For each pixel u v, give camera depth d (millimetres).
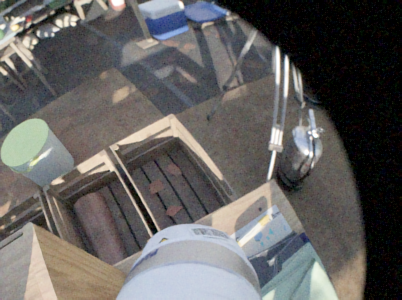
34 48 2340
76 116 1741
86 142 1644
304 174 809
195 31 1447
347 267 768
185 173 1308
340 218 822
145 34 1524
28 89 2112
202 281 82
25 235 231
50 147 1375
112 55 1764
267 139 1099
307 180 955
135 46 1682
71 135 1716
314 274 297
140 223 1372
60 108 1836
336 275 804
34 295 214
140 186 1413
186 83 1409
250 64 1190
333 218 849
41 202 1324
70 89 1860
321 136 903
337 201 839
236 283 82
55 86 1953
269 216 376
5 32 1314
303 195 963
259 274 369
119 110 1587
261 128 1123
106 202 1486
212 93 1311
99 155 1244
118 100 1610
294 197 991
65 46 2086
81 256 310
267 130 1102
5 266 234
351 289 733
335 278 805
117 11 1935
